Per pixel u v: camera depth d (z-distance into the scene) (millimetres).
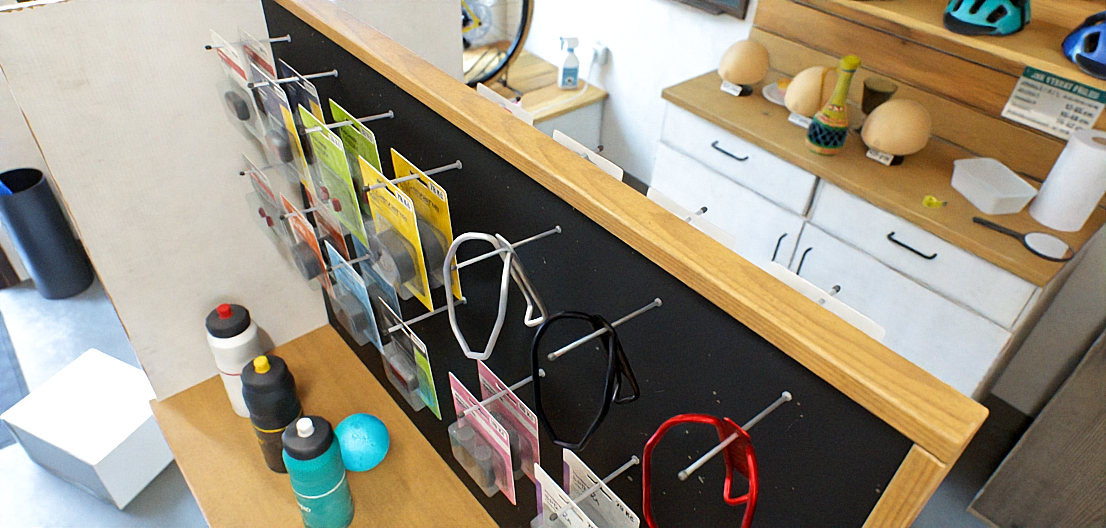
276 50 1003
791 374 467
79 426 1931
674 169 2460
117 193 980
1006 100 1959
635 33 2961
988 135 2027
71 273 2589
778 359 471
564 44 3338
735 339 496
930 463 398
